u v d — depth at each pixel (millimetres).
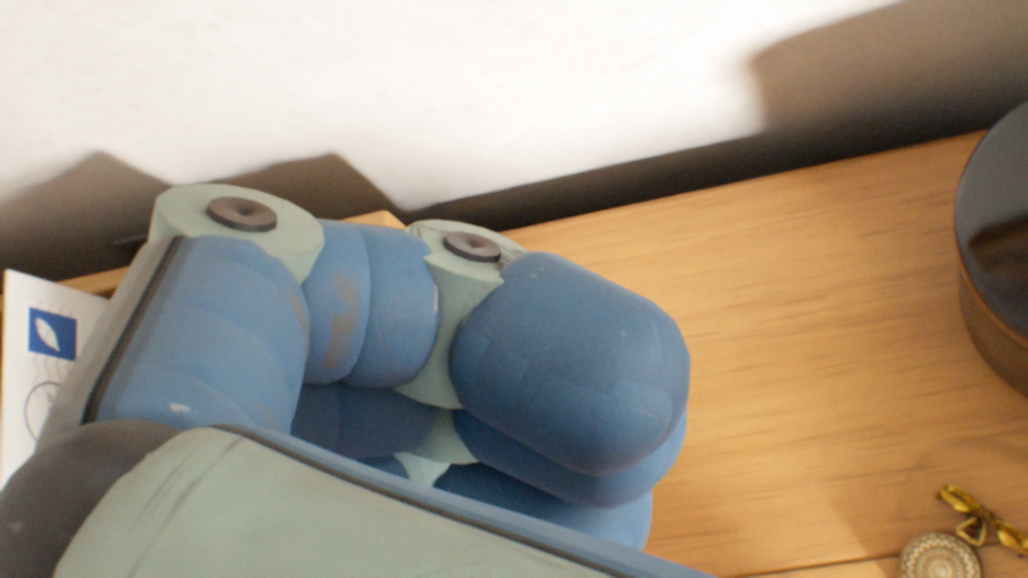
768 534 476
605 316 92
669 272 515
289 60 435
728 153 544
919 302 483
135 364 69
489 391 94
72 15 396
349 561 54
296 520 56
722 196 517
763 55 466
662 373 91
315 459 60
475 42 436
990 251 393
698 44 453
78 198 520
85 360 70
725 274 508
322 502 57
